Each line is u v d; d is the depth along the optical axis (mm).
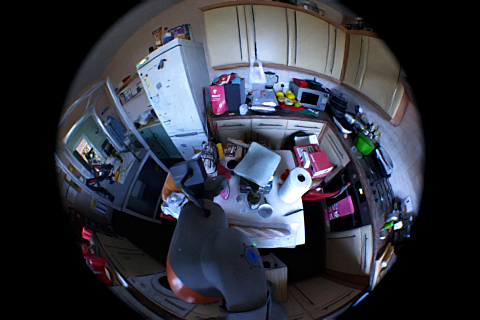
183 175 180
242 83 907
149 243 875
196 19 400
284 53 634
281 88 1204
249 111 1022
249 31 485
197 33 587
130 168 861
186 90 733
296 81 942
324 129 1003
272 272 415
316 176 672
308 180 444
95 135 1596
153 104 792
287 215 548
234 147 720
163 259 759
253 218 571
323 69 645
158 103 794
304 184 435
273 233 463
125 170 844
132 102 1203
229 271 63
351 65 379
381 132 391
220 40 567
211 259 71
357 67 315
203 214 145
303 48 525
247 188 616
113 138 1295
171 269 62
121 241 509
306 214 1118
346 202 555
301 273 608
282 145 1299
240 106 950
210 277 57
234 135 1213
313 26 264
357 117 684
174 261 71
